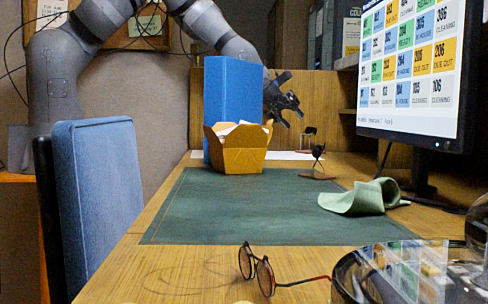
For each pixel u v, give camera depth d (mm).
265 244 560
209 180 1042
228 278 446
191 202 797
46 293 1550
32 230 1844
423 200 815
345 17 3855
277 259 506
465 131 687
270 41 6329
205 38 1536
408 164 1324
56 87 1443
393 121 953
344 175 1169
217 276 451
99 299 392
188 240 570
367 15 1136
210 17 1527
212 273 459
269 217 700
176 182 1005
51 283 616
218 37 1519
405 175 1192
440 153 1325
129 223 859
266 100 1626
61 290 623
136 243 554
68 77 1457
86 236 611
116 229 739
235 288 422
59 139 583
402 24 914
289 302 394
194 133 1794
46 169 603
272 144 1813
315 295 410
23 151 1488
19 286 1865
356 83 1803
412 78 862
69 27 1534
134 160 905
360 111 1180
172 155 1839
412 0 868
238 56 1524
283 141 1813
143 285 424
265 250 537
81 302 385
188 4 1508
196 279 442
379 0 1050
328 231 626
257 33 6577
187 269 469
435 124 766
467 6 675
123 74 1798
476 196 913
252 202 809
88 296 397
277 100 1640
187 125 1830
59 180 588
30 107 1479
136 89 1807
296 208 767
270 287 388
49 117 1464
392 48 966
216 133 1219
